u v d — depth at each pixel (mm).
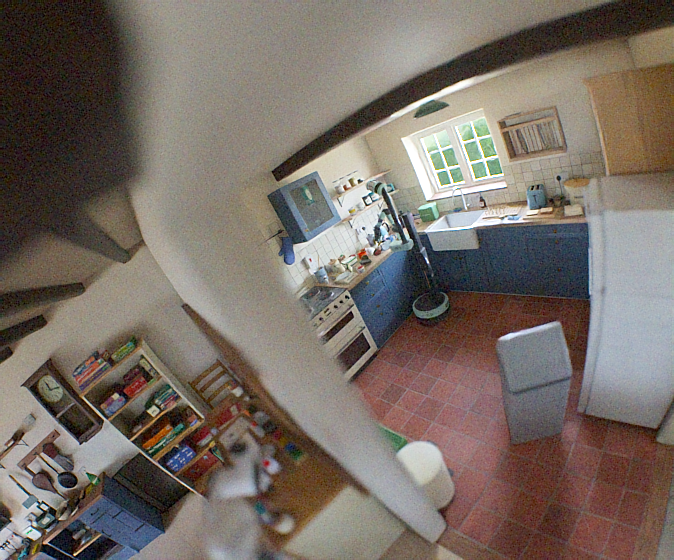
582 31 524
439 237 2892
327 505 904
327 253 3174
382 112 1472
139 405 1986
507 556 895
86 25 84
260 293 509
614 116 778
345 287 2624
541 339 1174
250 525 482
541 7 470
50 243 649
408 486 878
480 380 2057
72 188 174
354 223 3387
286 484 1040
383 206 3679
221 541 400
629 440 979
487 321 2598
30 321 1250
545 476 1167
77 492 1525
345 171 3261
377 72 161
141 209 683
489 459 1468
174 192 222
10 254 166
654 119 623
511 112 2014
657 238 617
